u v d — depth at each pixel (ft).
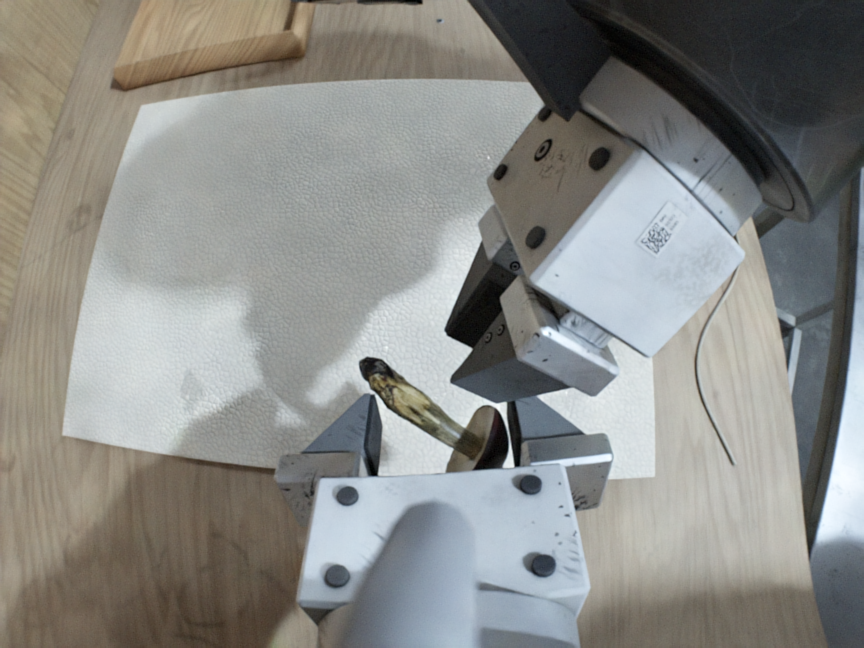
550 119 0.474
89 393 0.976
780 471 0.889
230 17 1.268
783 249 4.089
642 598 0.838
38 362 1.014
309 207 1.076
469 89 1.154
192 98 1.193
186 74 1.220
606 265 0.368
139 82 1.213
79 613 0.848
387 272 1.028
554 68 0.350
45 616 0.847
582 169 0.374
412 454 0.927
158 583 0.870
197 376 0.980
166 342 1.003
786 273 4.020
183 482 0.933
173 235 1.074
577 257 0.363
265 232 1.064
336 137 1.126
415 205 1.068
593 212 0.342
